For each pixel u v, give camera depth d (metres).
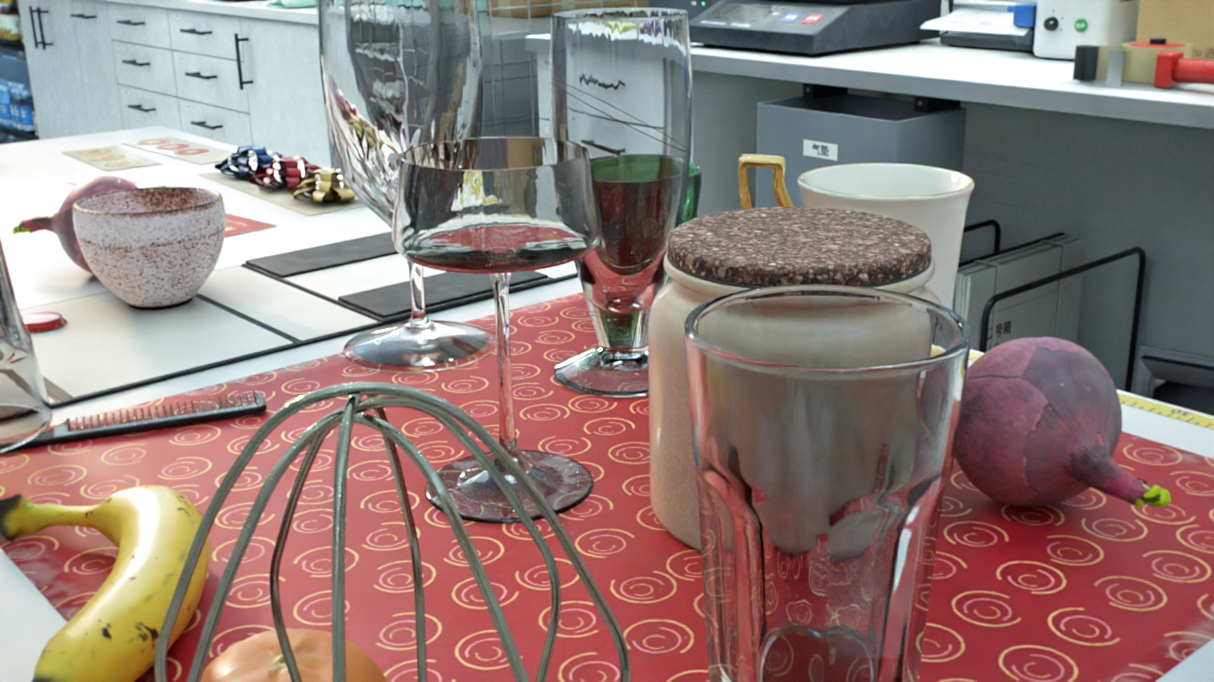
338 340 0.809
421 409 0.263
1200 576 0.509
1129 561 0.521
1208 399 1.726
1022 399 0.535
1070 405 0.532
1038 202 2.582
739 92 2.498
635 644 0.469
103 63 4.922
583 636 0.475
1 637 0.482
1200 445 0.631
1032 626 0.476
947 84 1.953
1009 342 0.562
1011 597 0.496
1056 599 0.494
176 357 0.775
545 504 0.255
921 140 1.999
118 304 0.882
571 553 0.258
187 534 0.497
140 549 0.481
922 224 0.620
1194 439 0.638
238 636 0.479
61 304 0.885
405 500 0.300
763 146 2.163
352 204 1.177
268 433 0.250
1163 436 0.643
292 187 1.229
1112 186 2.454
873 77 2.054
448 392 0.717
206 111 4.303
